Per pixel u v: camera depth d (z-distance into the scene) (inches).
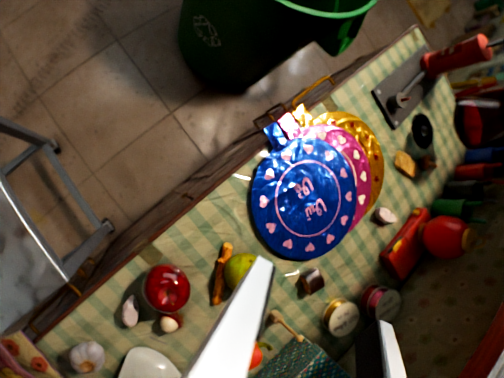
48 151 37.13
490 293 18.26
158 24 49.69
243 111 55.75
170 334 18.60
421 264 26.50
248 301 3.30
